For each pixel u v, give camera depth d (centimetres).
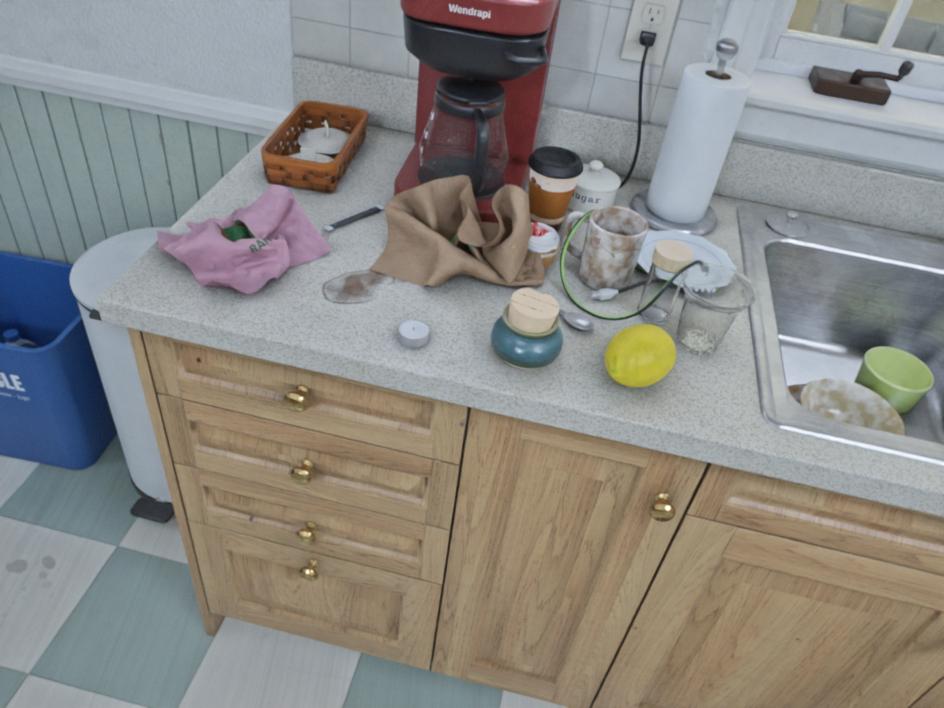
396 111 134.6
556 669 134.8
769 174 127.5
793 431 87.8
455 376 88.5
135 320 92.9
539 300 88.9
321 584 132.4
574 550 110.4
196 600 160.2
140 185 160.1
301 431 106.1
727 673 122.6
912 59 124.8
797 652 114.7
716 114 108.0
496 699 151.3
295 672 150.9
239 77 139.2
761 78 125.6
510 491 105.0
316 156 121.3
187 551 134.4
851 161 124.4
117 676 146.4
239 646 153.7
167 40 137.5
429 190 105.0
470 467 103.2
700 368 94.8
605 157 131.8
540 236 105.7
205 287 96.1
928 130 117.4
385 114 135.4
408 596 128.2
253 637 155.5
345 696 148.4
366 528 119.1
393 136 135.3
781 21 125.0
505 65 96.4
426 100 119.2
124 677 146.4
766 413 89.1
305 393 100.0
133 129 151.5
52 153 159.7
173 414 109.8
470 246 103.4
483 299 100.8
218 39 135.3
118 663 148.4
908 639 107.9
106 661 148.4
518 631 128.1
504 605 124.2
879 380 118.6
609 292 102.7
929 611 103.2
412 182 113.9
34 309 185.2
